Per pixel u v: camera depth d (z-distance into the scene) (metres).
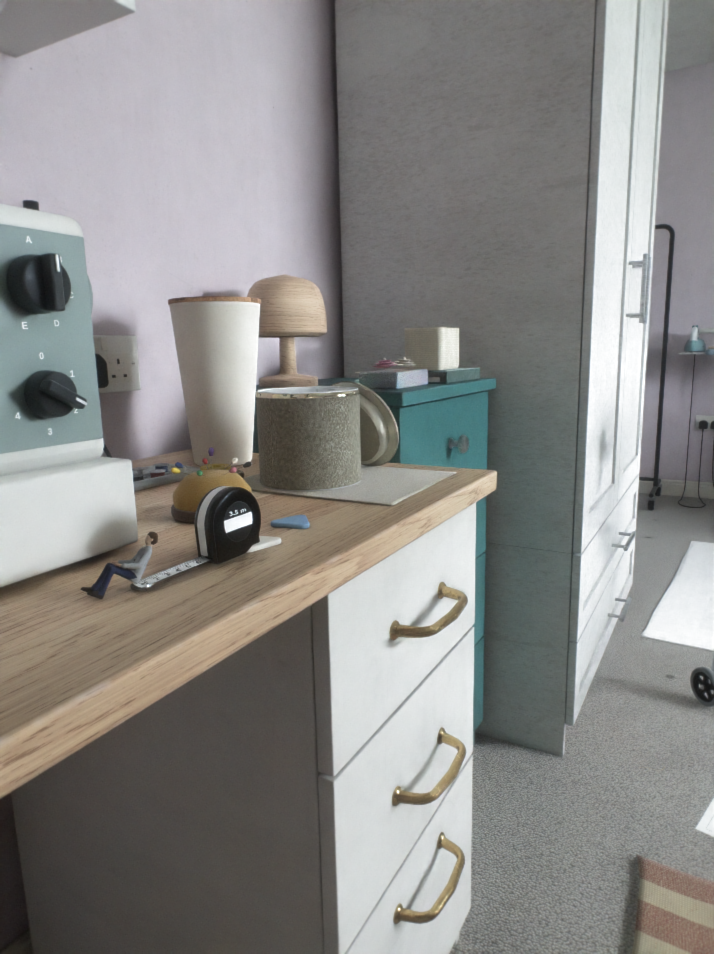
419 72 1.357
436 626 0.677
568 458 1.348
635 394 2.031
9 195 0.843
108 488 0.523
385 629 0.662
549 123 1.253
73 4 0.710
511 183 1.307
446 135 1.353
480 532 1.380
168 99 1.060
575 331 1.297
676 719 1.609
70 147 0.913
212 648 0.399
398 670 0.697
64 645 0.373
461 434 1.235
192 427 0.941
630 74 1.500
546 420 1.356
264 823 0.644
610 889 1.111
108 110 0.963
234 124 1.200
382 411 0.843
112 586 0.467
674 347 3.843
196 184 1.128
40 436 0.493
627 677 1.816
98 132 0.951
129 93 0.993
